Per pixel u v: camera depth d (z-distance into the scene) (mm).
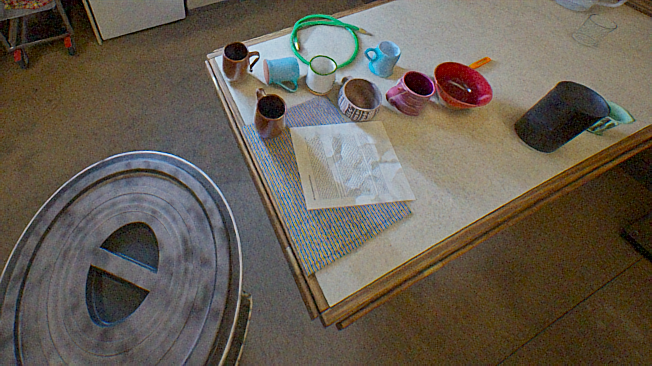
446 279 1334
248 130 990
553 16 1357
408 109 1009
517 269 1363
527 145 958
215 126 1802
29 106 1880
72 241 799
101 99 1917
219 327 683
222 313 696
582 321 1263
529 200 861
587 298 1309
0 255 1384
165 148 1711
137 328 692
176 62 2115
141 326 694
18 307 711
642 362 1192
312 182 883
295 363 1167
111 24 2131
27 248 776
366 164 917
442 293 1304
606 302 1303
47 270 759
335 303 711
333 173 900
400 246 785
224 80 1125
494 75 1142
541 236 1446
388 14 1360
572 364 1185
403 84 994
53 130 1777
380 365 1167
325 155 935
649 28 1314
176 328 690
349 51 1217
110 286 764
